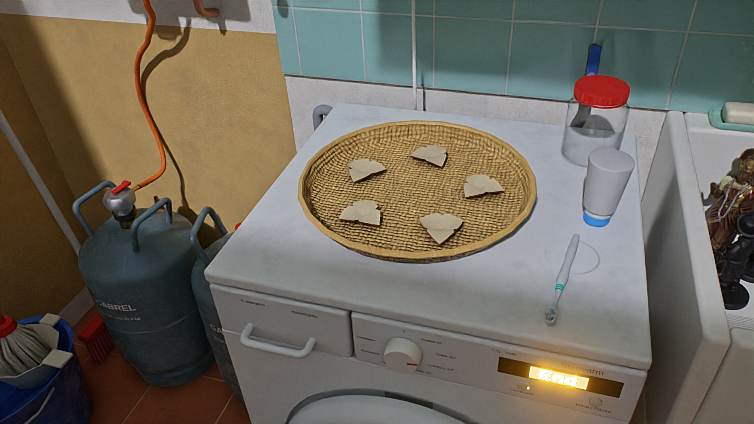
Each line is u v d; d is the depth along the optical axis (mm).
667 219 950
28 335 1452
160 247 1448
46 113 1618
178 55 1365
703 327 679
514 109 1195
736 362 671
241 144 1472
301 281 794
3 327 1407
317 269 812
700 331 684
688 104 1075
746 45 988
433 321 736
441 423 827
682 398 732
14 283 1643
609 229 855
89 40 1418
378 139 1066
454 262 812
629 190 930
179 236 1497
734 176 1012
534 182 896
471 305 746
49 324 1529
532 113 1188
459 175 978
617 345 685
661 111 1107
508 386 765
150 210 1391
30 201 1654
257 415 1023
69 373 1474
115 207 1400
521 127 1106
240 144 1473
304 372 897
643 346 682
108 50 1419
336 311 783
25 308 1692
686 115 1077
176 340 1559
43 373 1463
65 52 1464
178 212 1702
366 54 1210
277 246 856
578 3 1028
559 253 818
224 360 1458
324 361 864
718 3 963
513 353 724
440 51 1157
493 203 911
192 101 1436
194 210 1675
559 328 709
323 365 871
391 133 1071
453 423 831
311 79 1297
